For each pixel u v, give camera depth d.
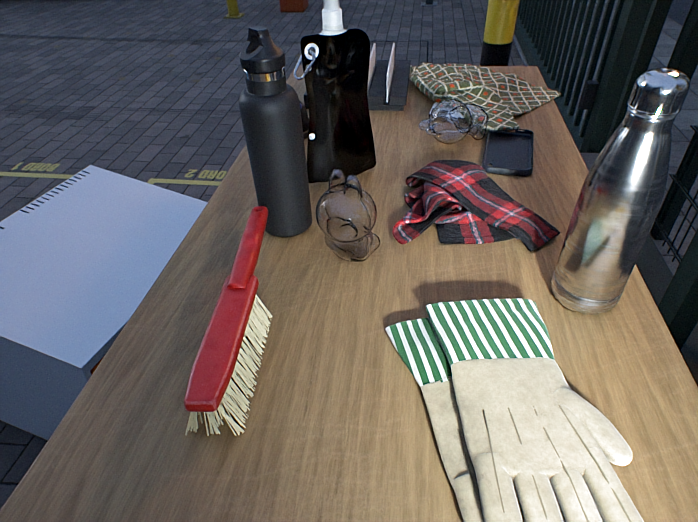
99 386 0.489
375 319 0.548
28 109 3.383
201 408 0.404
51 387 1.112
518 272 0.604
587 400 0.461
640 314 0.544
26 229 1.271
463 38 4.412
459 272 0.607
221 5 5.691
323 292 0.585
